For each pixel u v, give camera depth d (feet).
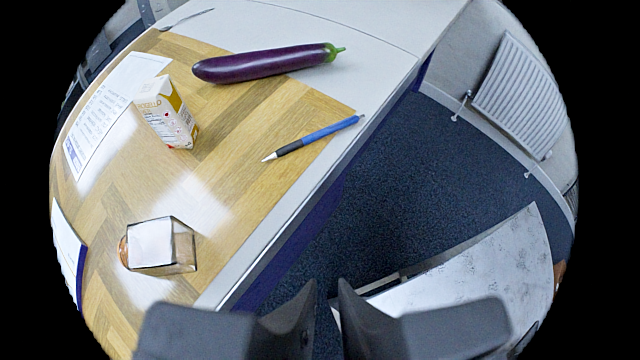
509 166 4.467
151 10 5.203
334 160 0.990
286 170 0.972
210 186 0.952
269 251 0.882
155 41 1.471
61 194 0.960
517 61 2.686
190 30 1.473
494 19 2.625
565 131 2.751
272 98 1.124
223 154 1.009
